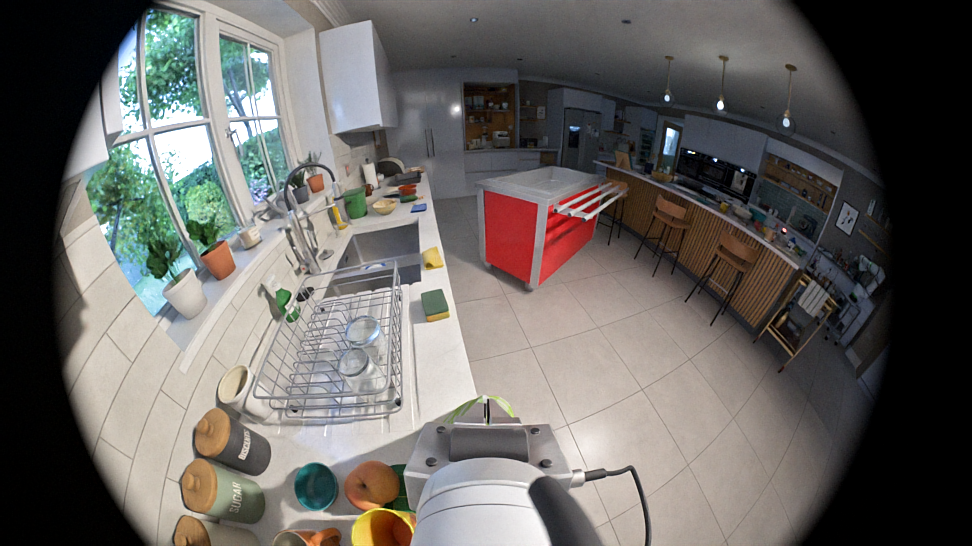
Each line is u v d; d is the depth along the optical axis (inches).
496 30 61.36
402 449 13.46
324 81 38.04
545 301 76.55
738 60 24.81
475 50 85.64
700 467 26.55
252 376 13.32
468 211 146.86
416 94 121.13
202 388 9.90
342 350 19.67
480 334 66.81
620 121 167.70
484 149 154.49
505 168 165.69
